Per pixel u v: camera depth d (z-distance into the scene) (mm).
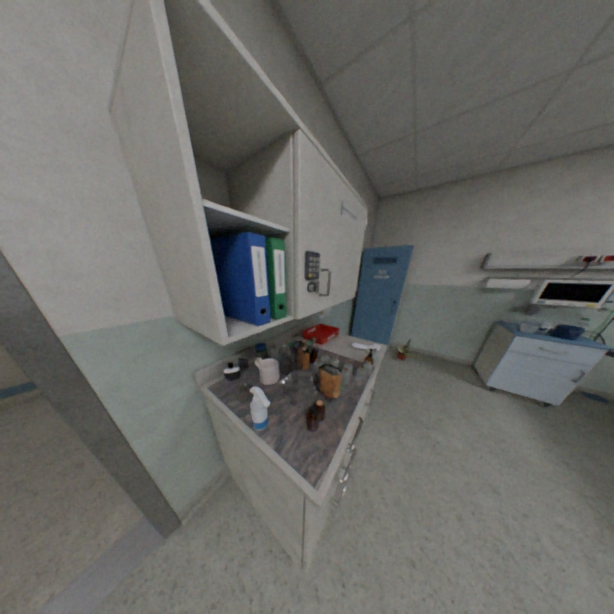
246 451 511
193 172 241
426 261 1887
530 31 595
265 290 427
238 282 424
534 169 1310
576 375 1191
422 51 652
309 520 378
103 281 383
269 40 556
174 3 194
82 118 315
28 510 745
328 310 1505
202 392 606
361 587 572
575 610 537
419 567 612
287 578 588
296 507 396
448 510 760
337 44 634
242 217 330
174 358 545
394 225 1963
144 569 602
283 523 509
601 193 1182
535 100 832
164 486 620
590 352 1126
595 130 1001
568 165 1223
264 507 595
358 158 1269
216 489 823
